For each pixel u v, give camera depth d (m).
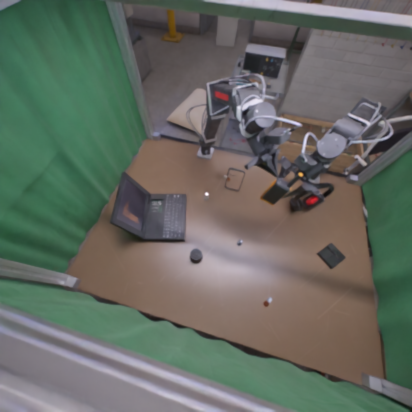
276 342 0.709
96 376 0.091
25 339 0.098
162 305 0.762
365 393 0.565
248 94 0.516
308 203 0.963
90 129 0.752
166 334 0.521
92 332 0.348
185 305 0.763
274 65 1.573
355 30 0.263
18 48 0.471
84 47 0.644
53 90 0.579
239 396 0.110
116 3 0.658
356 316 0.753
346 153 2.004
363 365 0.681
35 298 0.452
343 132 0.523
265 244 0.885
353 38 1.543
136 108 1.011
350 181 1.039
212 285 0.799
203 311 0.754
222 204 0.982
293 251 0.872
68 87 0.626
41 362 0.094
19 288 0.462
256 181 1.053
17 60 0.472
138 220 0.841
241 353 0.627
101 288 0.788
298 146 1.997
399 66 1.607
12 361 0.094
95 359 0.098
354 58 1.644
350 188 1.040
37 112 0.553
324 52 1.666
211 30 3.975
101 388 0.089
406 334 0.641
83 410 0.092
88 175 0.805
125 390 0.089
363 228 0.930
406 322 0.645
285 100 2.098
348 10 0.266
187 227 0.920
